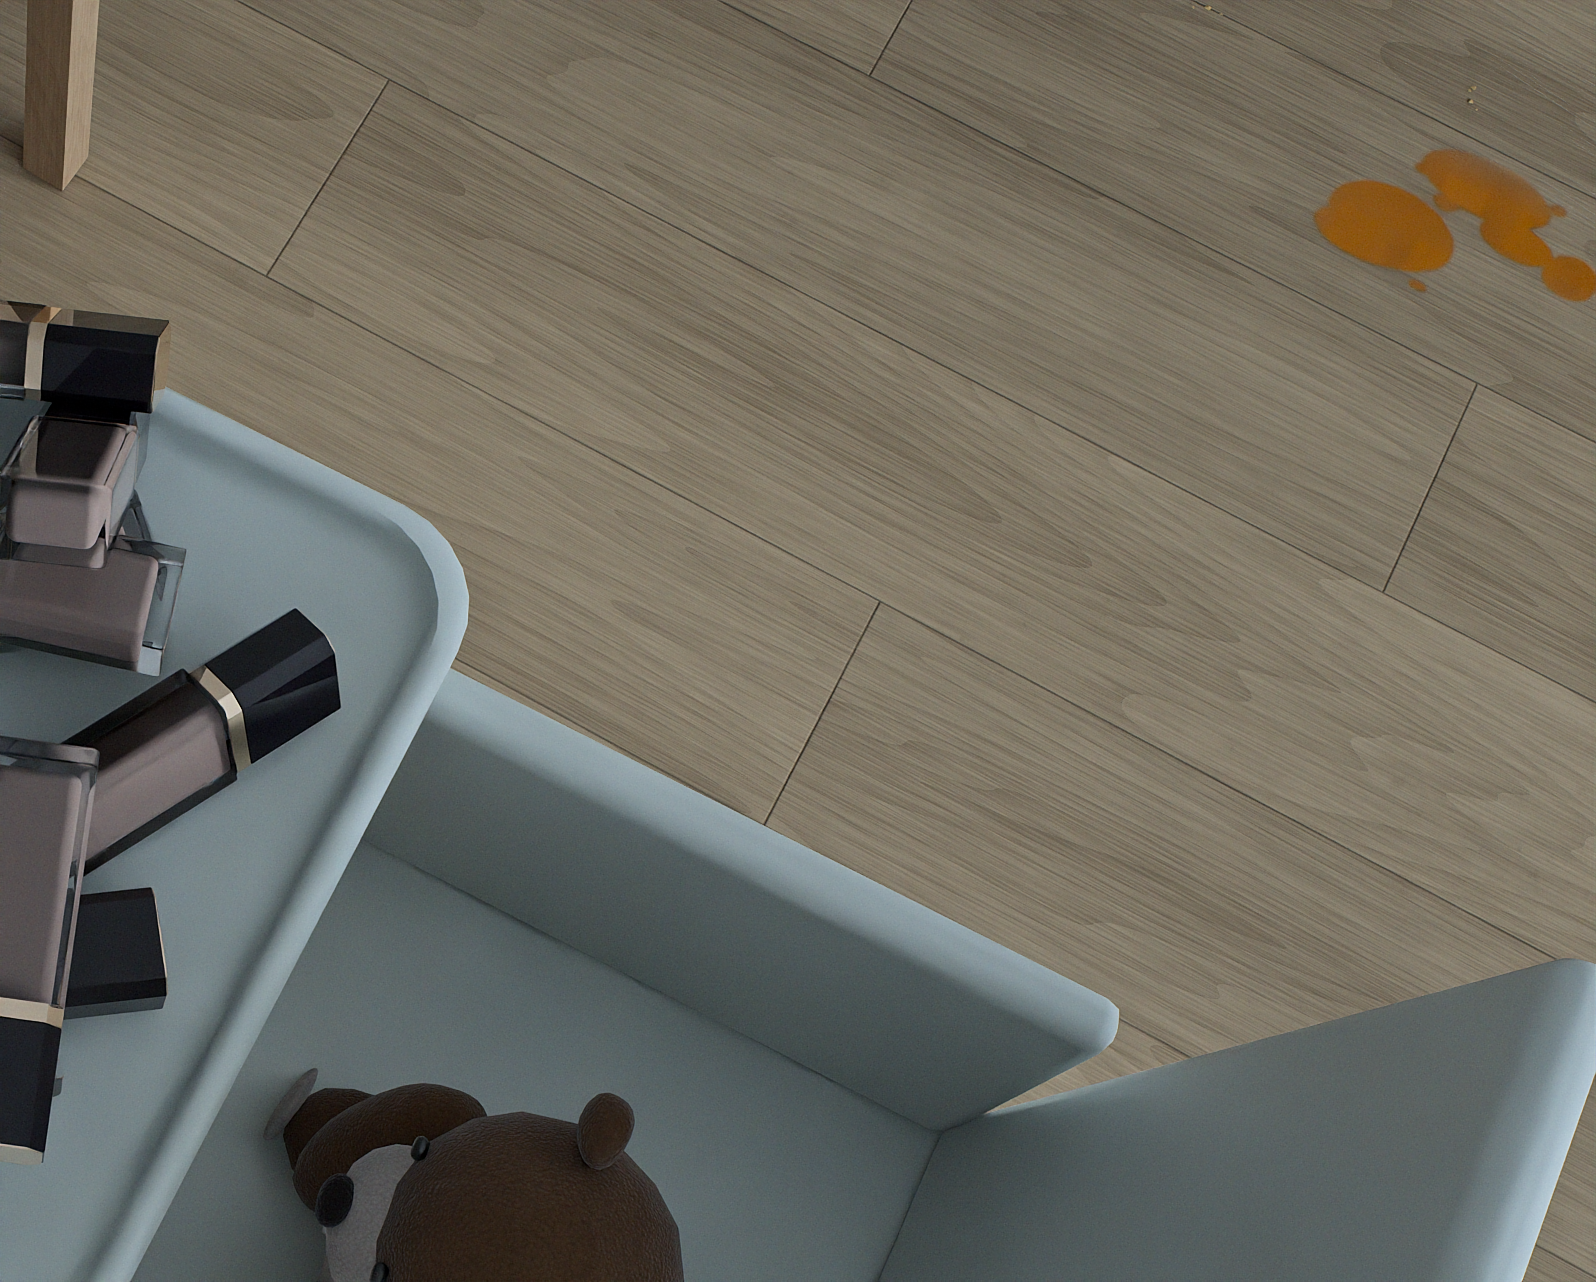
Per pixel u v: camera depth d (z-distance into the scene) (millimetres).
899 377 1698
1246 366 1711
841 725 1625
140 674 819
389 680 821
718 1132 946
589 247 1717
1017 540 1667
